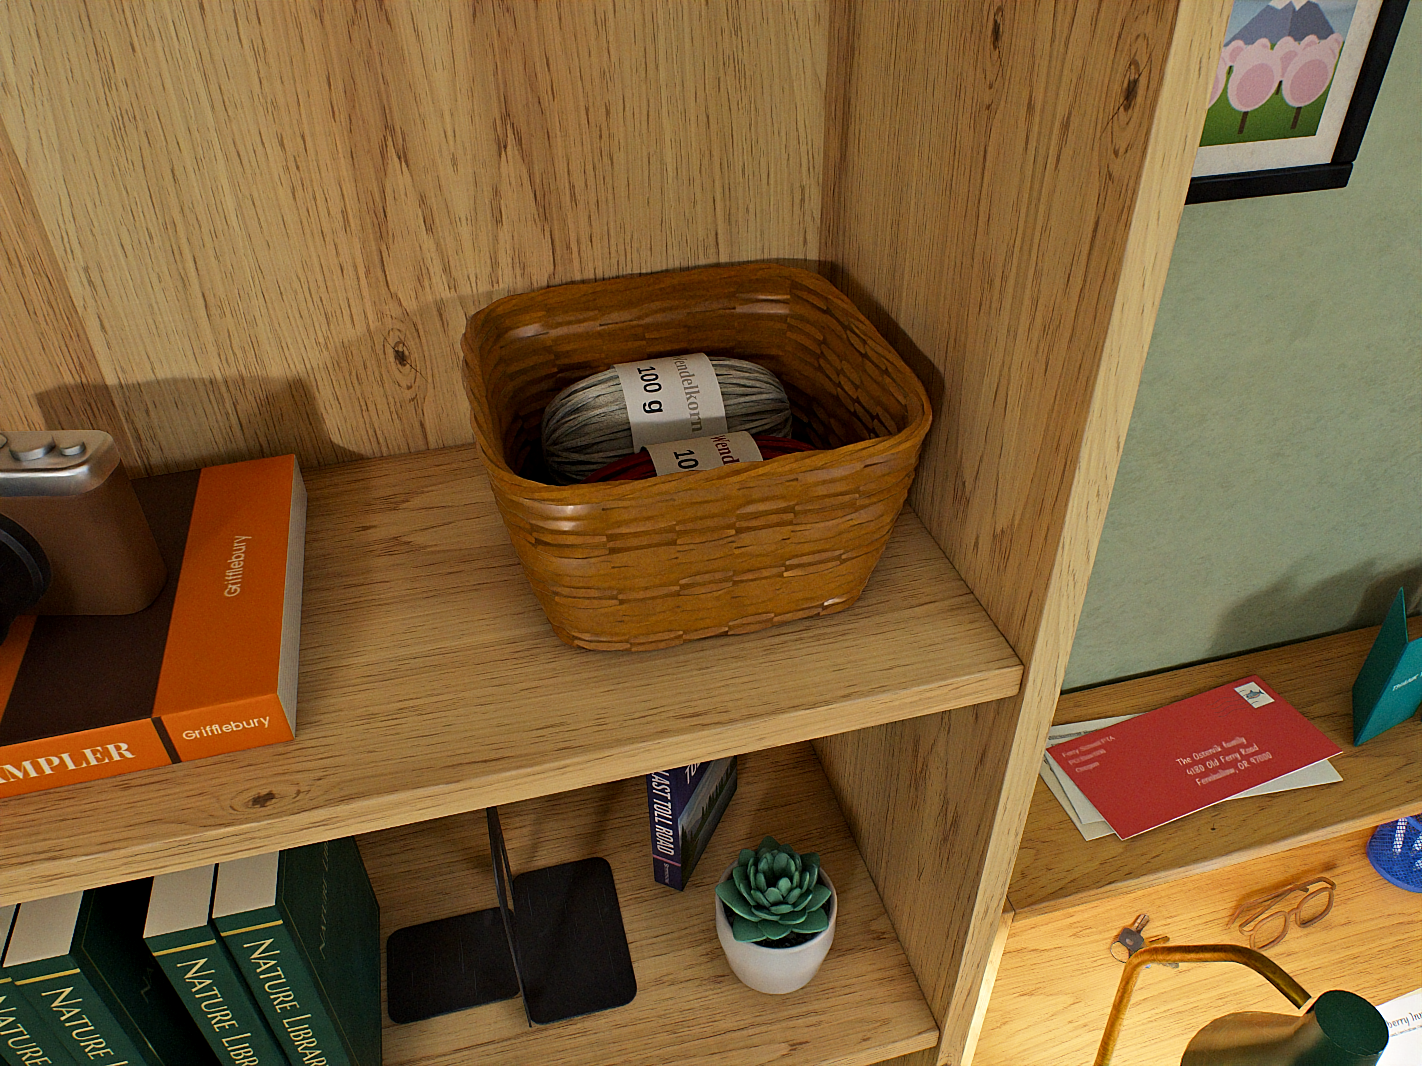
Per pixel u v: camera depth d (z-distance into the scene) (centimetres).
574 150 57.4
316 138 53.7
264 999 54.1
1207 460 86.6
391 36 51.9
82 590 47.9
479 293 60.8
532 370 59.5
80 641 47.5
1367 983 105.7
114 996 52.0
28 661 46.5
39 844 42.1
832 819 83.8
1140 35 33.9
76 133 50.8
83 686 45.2
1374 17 65.1
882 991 72.1
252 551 52.7
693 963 74.1
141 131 51.5
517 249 59.8
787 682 48.8
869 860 79.4
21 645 47.3
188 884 51.0
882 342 52.0
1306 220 74.8
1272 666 100.6
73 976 49.0
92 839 42.3
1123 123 35.5
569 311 58.7
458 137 55.5
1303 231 75.3
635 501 43.0
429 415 64.5
